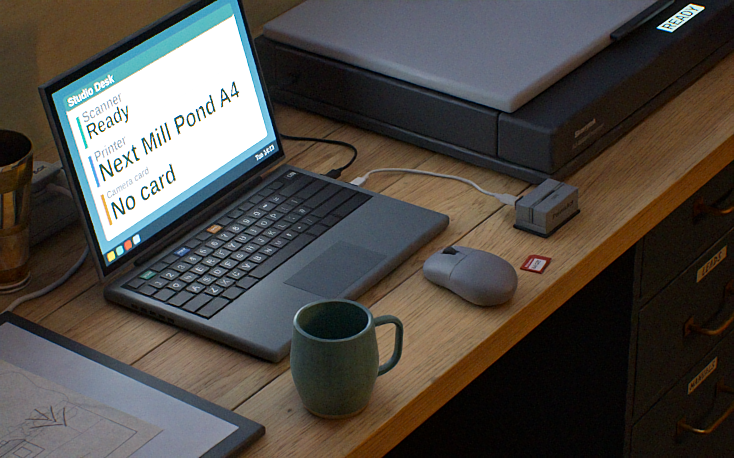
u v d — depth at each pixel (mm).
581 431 2624
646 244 2465
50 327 2092
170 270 2150
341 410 1934
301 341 1908
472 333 2068
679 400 2700
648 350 2565
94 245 2108
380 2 2525
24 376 1992
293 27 2467
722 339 2768
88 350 2032
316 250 2182
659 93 2473
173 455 1878
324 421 1942
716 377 2786
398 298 2128
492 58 2383
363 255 2171
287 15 2497
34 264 2199
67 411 1941
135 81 2150
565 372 2598
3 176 2064
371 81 2402
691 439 2777
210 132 2244
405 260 2193
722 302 2724
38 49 2383
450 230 2246
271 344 2028
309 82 2464
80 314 2112
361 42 2427
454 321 2088
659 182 2331
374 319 1945
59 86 2064
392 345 2052
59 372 1998
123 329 2086
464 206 2291
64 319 2104
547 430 2660
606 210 2278
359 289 2119
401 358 2032
